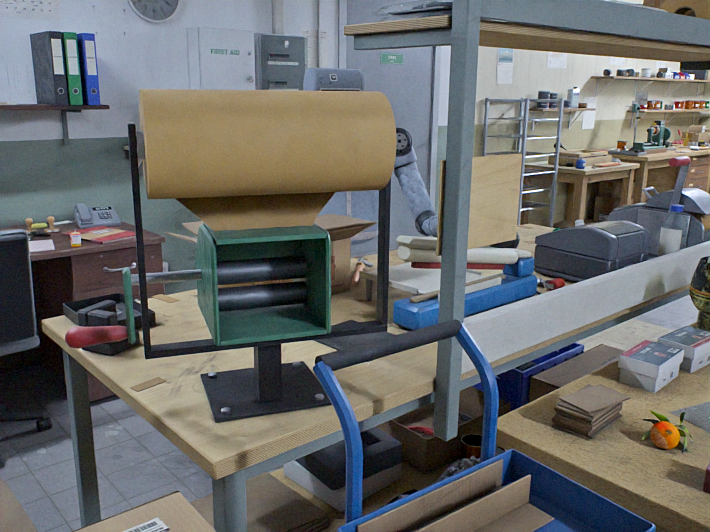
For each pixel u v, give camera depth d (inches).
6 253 94.11
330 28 168.25
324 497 75.07
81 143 134.23
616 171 228.53
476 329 49.56
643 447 46.14
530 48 63.29
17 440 107.75
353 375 49.61
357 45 50.31
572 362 86.92
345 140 38.55
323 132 38.07
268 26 156.64
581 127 252.17
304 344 55.55
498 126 219.70
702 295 61.69
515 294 66.05
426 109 196.39
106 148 137.68
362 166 39.53
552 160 228.09
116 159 139.48
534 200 241.54
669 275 69.88
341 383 48.23
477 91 209.45
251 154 36.92
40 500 92.17
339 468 72.29
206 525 28.36
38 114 127.97
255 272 45.28
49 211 132.81
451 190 45.33
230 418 42.56
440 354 48.58
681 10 76.26
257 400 44.91
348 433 33.61
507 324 52.09
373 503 75.19
